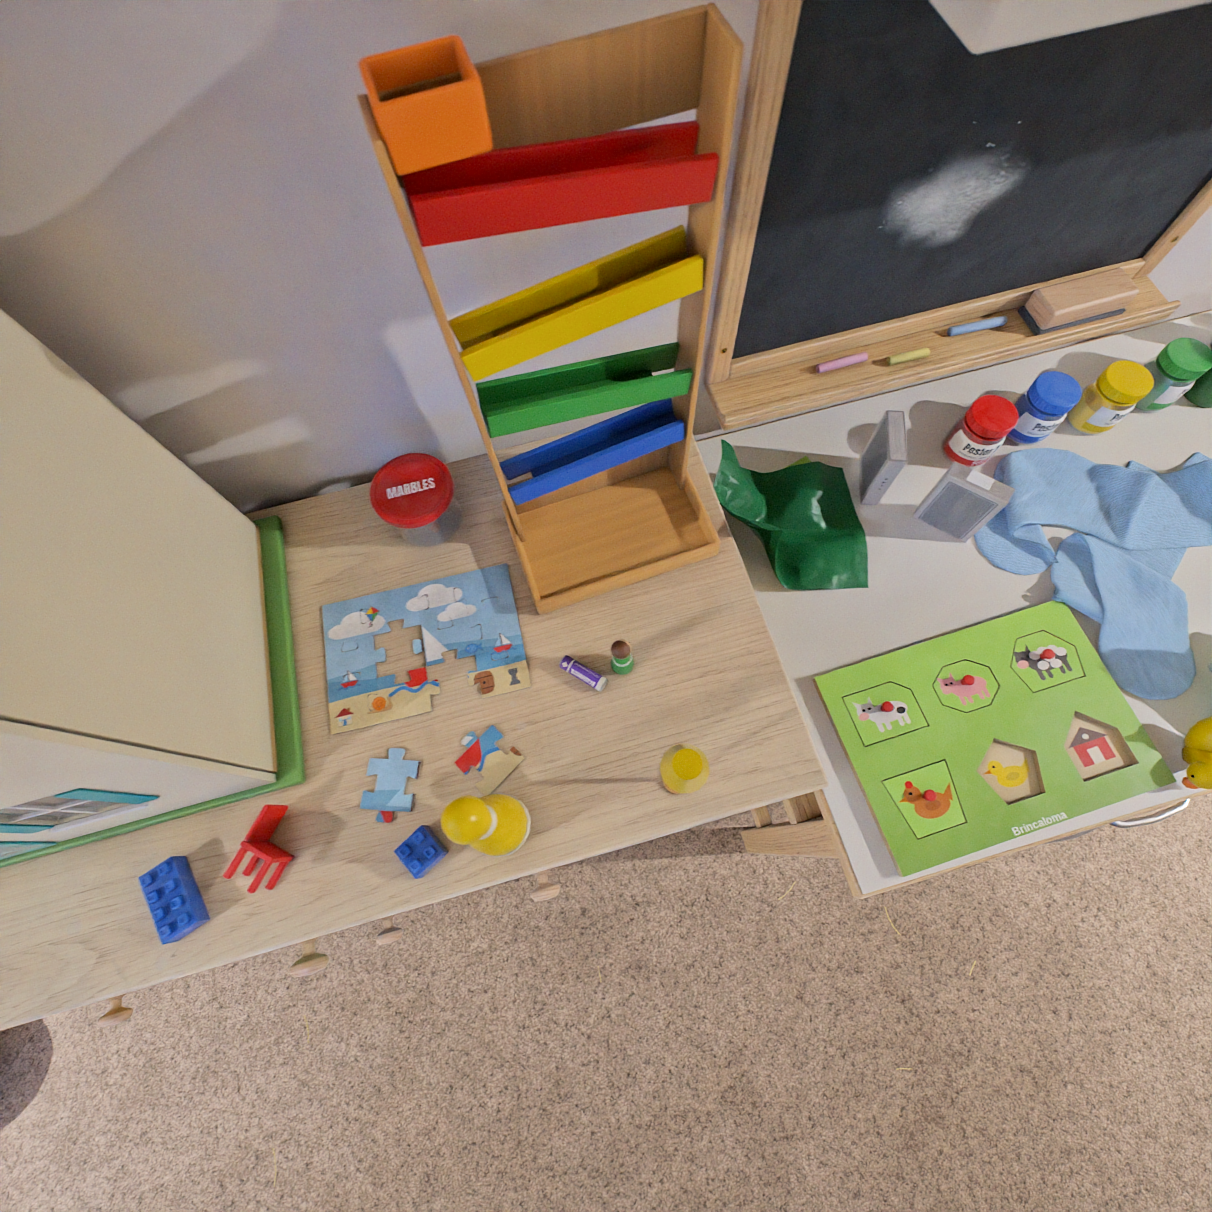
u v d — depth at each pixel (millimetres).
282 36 353
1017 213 607
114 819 538
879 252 605
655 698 597
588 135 343
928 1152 1100
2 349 387
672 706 593
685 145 364
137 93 359
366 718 599
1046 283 710
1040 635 675
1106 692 650
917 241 605
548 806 565
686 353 505
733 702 592
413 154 291
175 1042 1205
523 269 529
